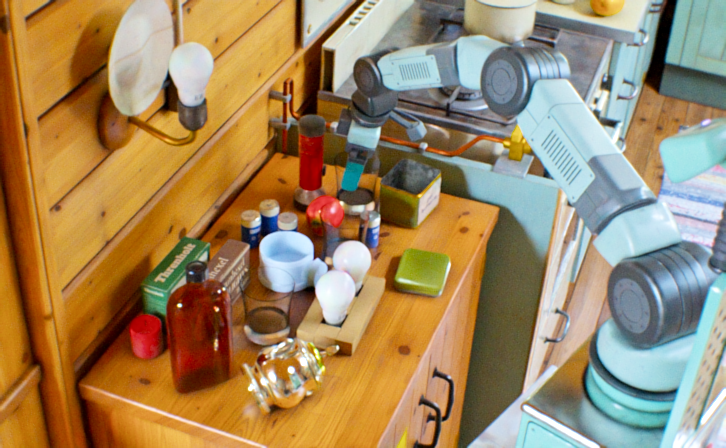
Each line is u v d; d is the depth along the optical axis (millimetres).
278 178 2043
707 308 1128
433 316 1738
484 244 1938
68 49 1362
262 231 1886
